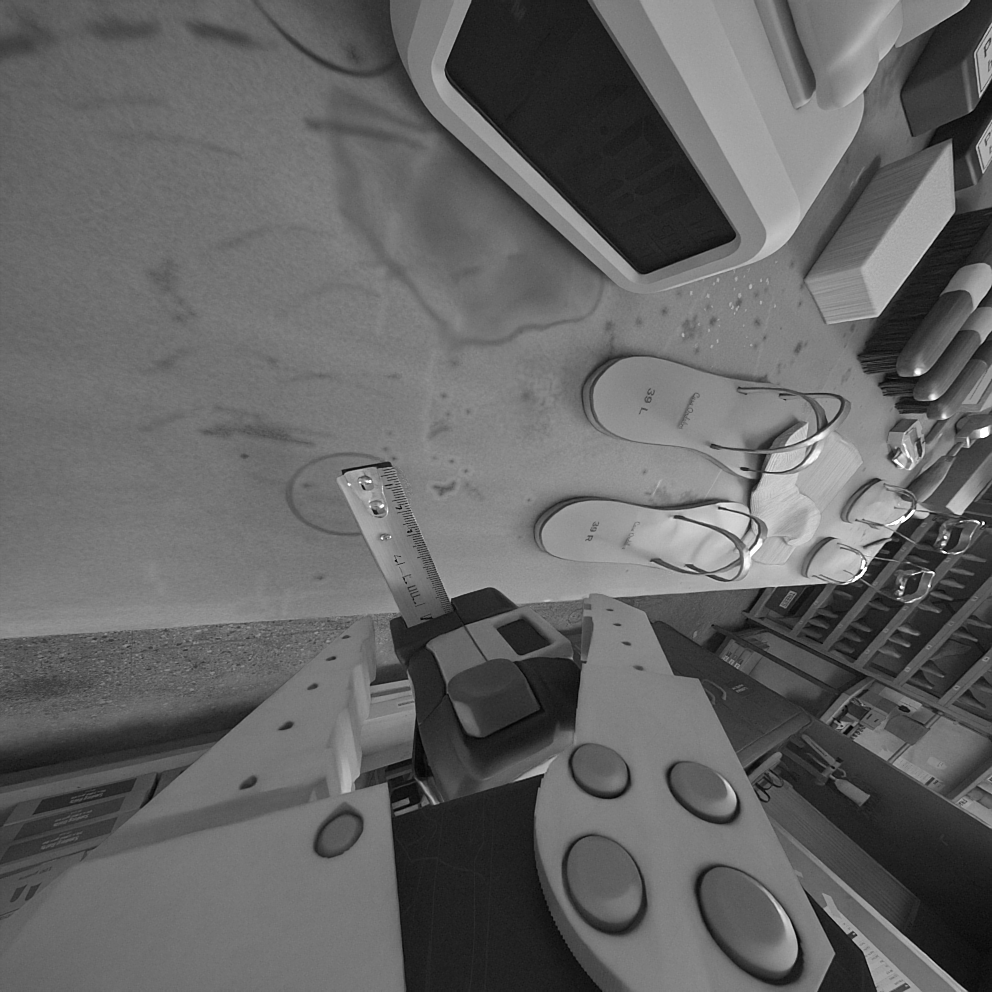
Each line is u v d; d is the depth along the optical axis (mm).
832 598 2730
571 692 77
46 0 76
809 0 70
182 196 96
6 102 79
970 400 414
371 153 110
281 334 119
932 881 1233
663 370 198
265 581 155
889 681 2305
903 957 757
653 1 69
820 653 2772
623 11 71
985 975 1052
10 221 86
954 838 1209
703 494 293
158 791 874
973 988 1038
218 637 1021
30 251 89
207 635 1003
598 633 80
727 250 124
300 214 109
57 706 906
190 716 1092
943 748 2260
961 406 422
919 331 275
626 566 288
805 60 82
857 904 822
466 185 125
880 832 1348
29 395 100
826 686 2243
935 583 2209
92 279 96
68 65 80
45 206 87
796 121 91
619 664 67
